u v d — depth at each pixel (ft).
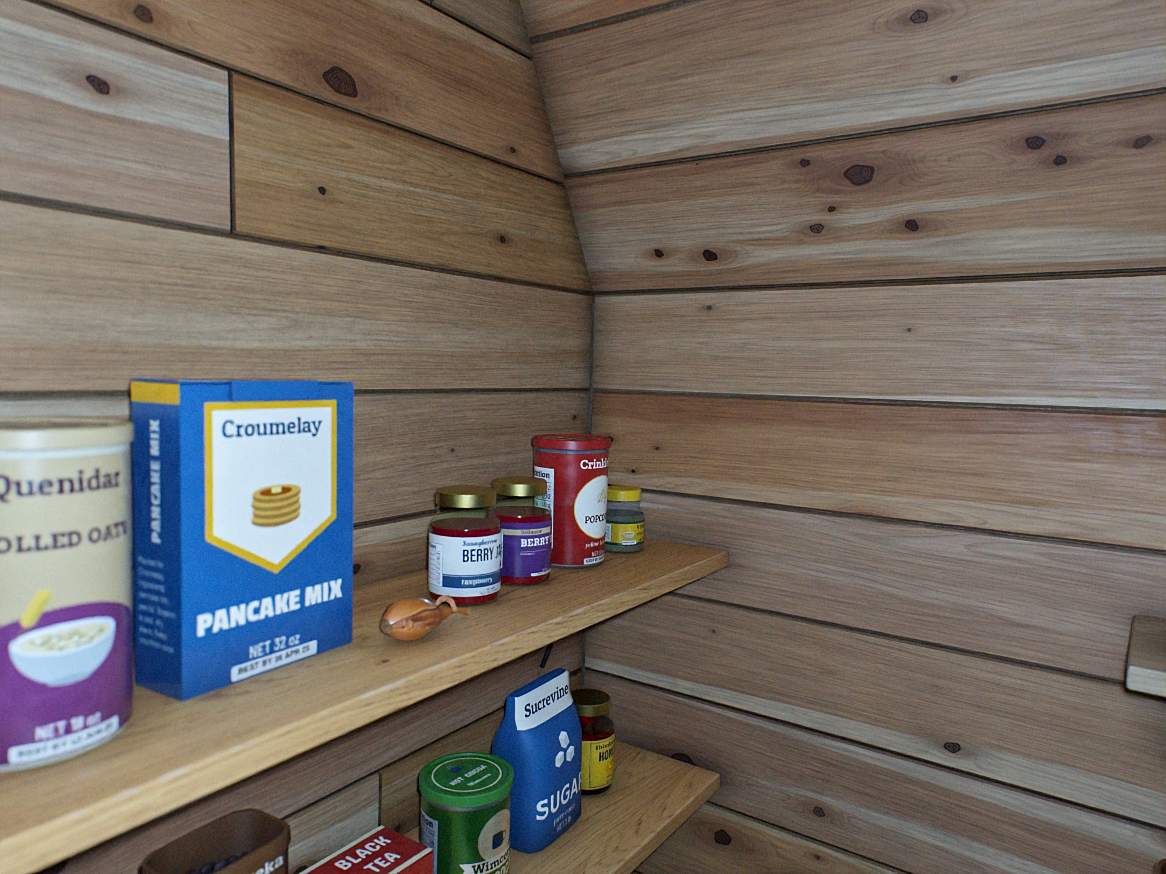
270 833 2.225
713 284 3.596
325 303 2.693
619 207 3.634
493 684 3.542
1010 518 3.017
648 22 3.154
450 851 2.705
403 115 2.908
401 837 2.672
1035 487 2.967
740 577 3.614
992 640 3.072
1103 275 2.829
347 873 2.483
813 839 3.513
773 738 3.568
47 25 2.000
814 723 3.464
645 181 3.504
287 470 2.079
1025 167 2.772
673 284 3.700
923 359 3.148
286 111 2.528
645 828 3.226
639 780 3.595
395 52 2.862
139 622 1.959
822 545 3.403
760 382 3.514
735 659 3.648
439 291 3.113
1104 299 2.823
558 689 3.225
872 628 3.310
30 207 1.993
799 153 3.117
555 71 3.455
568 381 3.841
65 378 2.077
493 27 3.257
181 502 1.849
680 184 3.429
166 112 2.237
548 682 3.186
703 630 3.729
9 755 1.556
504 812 2.778
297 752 1.791
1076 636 2.924
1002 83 2.685
